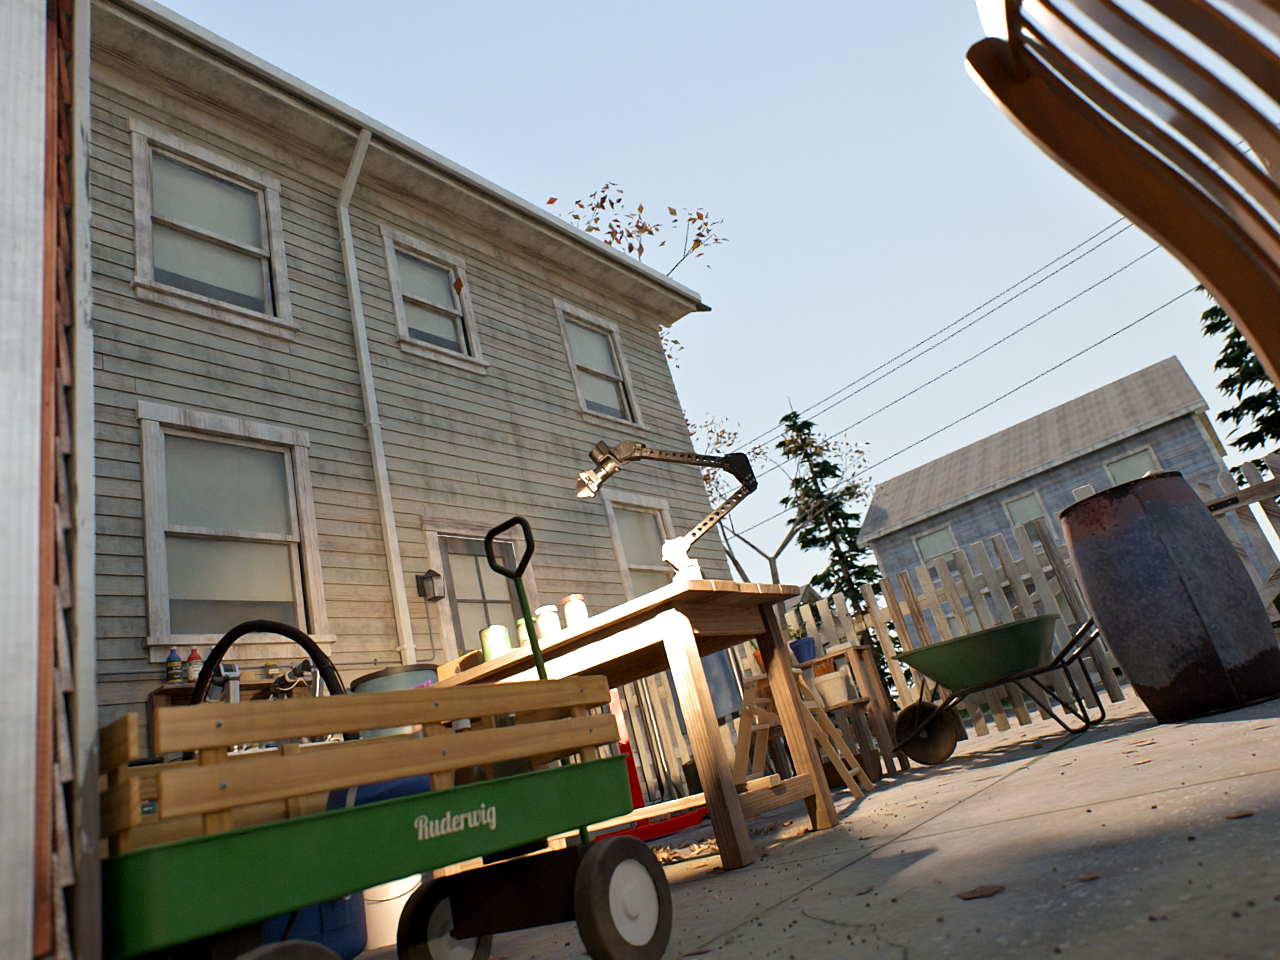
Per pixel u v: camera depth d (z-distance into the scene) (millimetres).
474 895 1521
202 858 924
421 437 6818
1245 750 1973
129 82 6004
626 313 10436
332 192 7220
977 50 1110
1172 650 3166
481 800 1242
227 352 5715
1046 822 1710
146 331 5302
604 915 1281
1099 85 894
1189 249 945
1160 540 3247
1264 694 3057
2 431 885
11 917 728
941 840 1850
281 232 6524
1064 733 4328
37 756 805
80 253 1061
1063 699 4684
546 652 2894
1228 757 1933
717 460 3003
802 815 3624
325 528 5728
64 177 1092
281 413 5849
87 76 1182
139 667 4449
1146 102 830
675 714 6219
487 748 1295
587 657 2782
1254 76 691
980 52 1108
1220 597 3136
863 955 1067
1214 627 3107
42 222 1018
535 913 1430
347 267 6834
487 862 1471
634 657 3393
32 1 1140
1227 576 3171
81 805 817
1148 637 3225
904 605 5332
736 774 3976
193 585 4983
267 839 985
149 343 5286
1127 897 1009
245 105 6492
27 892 743
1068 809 1801
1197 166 832
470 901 1525
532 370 8414
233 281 6160
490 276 8536
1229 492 4341
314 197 7015
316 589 5441
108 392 4953
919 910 1234
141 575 4651
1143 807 1583
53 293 1011
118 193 5570
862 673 5031
